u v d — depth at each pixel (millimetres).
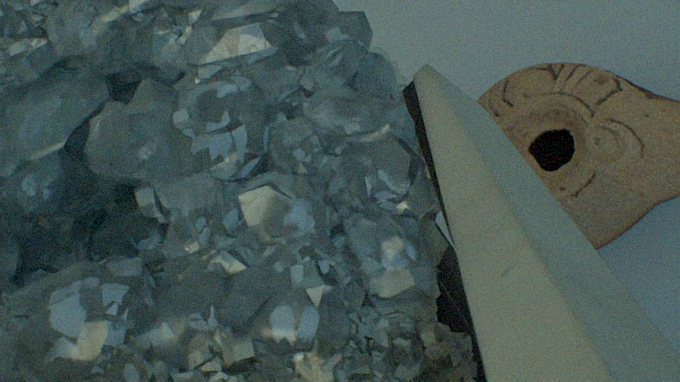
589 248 129
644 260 437
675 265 431
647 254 437
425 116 145
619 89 432
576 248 123
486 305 110
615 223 424
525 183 134
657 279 433
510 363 102
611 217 422
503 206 119
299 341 133
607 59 460
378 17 522
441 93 146
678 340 425
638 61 453
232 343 134
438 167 134
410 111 151
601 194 421
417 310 153
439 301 232
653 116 424
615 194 421
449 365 149
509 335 105
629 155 422
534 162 437
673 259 432
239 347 133
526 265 109
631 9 458
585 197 423
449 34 500
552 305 103
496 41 488
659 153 420
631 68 454
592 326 100
